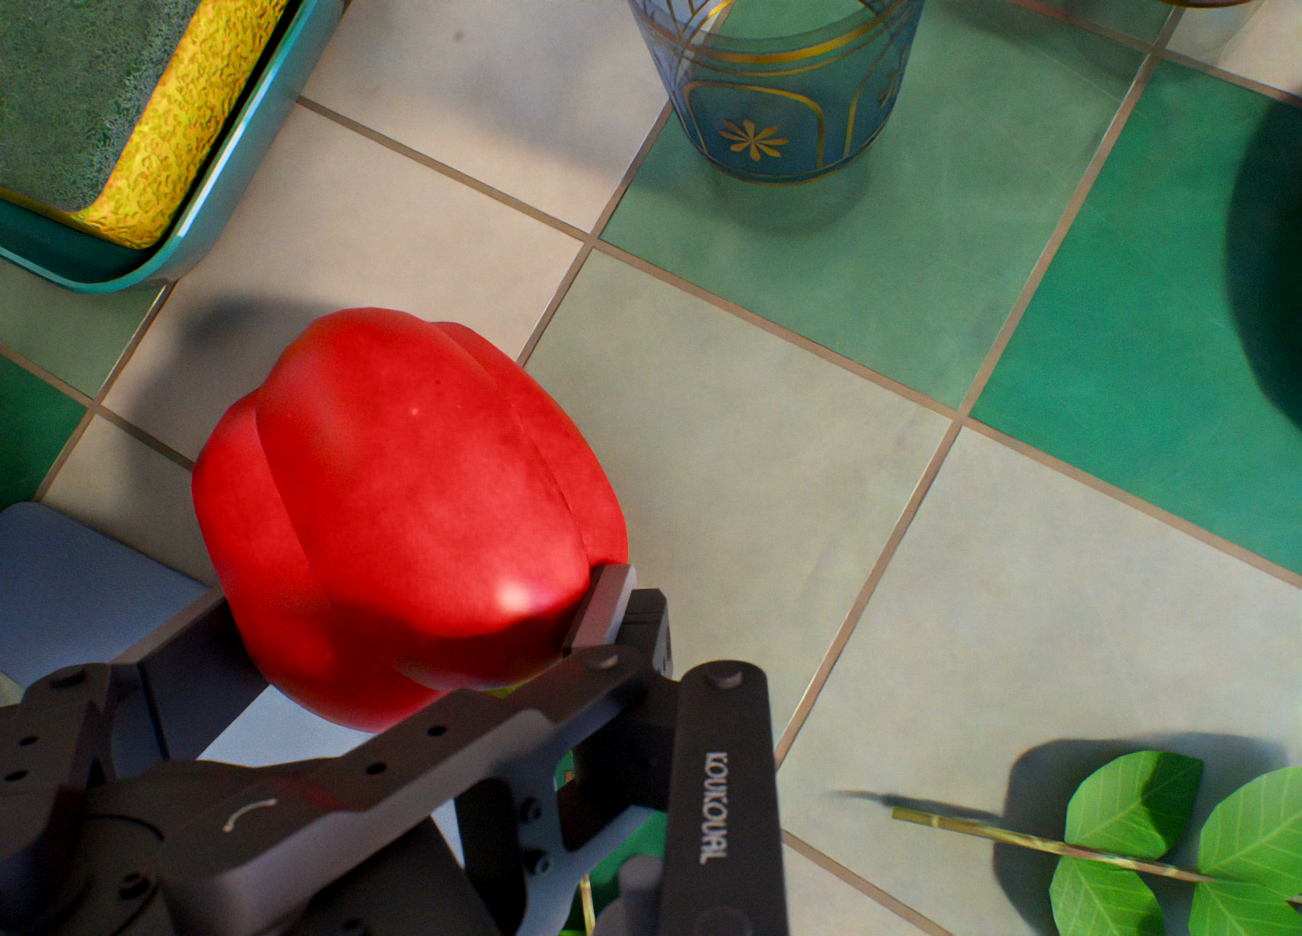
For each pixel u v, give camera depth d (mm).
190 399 252
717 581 219
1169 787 193
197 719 169
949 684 207
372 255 251
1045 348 217
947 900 199
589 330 236
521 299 241
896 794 204
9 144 219
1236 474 205
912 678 208
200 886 88
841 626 213
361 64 263
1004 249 223
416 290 247
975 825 193
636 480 227
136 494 249
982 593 209
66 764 115
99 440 254
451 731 115
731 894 91
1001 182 226
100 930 95
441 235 248
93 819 114
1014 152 227
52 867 99
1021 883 197
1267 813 180
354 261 251
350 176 256
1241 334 210
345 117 260
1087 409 213
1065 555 208
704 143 193
